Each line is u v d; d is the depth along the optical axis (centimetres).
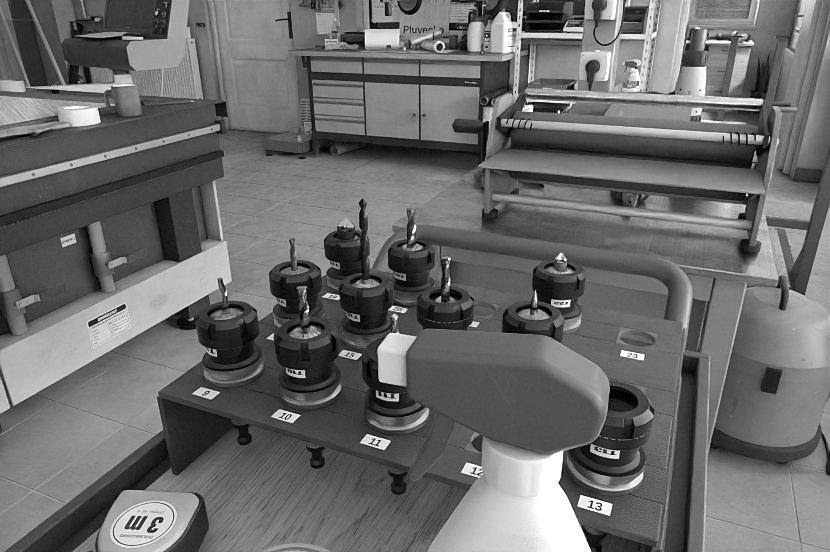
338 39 519.0
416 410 46.1
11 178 165.7
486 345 25.3
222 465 56.0
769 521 154.5
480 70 437.4
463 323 53.0
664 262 75.4
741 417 167.0
